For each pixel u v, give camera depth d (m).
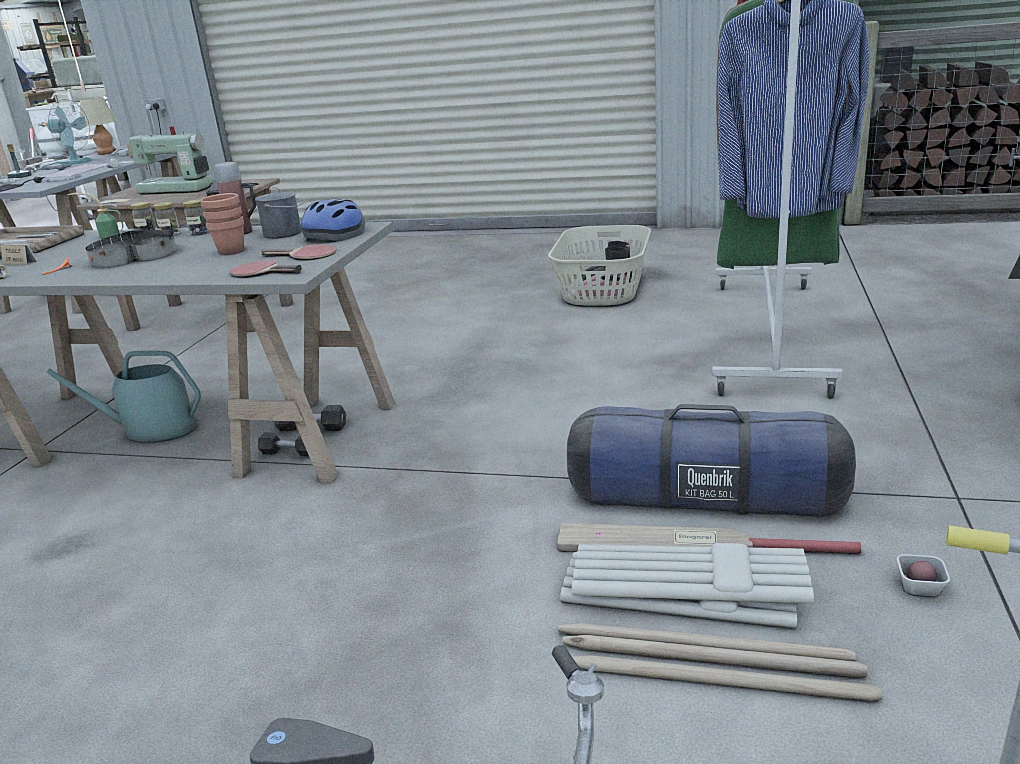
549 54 5.478
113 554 2.637
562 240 4.669
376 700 1.976
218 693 2.042
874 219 5.428
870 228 5.243
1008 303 3.905
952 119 5.189
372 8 5.620
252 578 2.458
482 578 2.364
